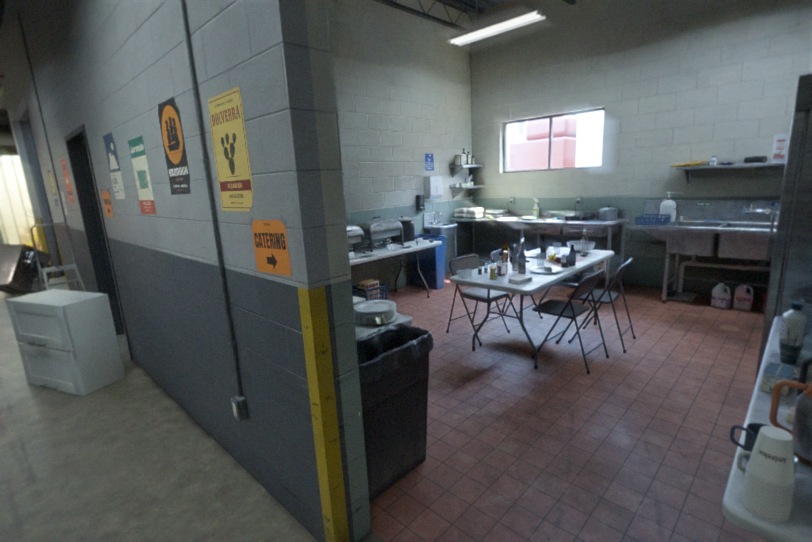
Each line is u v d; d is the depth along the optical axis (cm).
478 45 664.6
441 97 638.8
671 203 500.0
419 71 598.5
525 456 237.0
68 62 353.7
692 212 504.9
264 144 154.9
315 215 151.2
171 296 274.1
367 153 546.9
